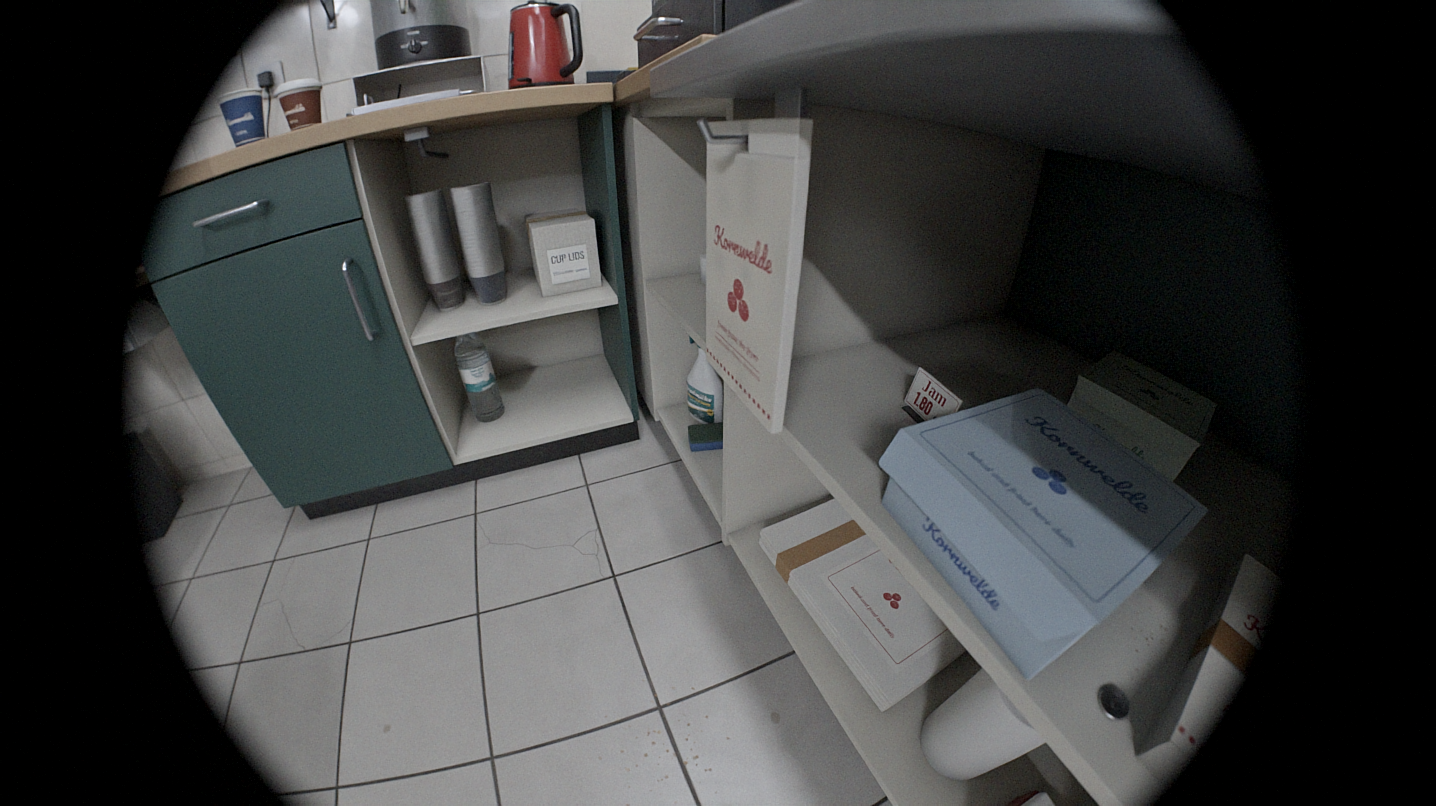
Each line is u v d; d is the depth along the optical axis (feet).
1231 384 1.436
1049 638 0.649
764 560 2.474
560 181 3.658
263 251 1.878
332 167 1.865
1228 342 1.419
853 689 1.806
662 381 3.648
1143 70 0.291
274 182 1.733
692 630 2.539
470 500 3.403
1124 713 0.669
